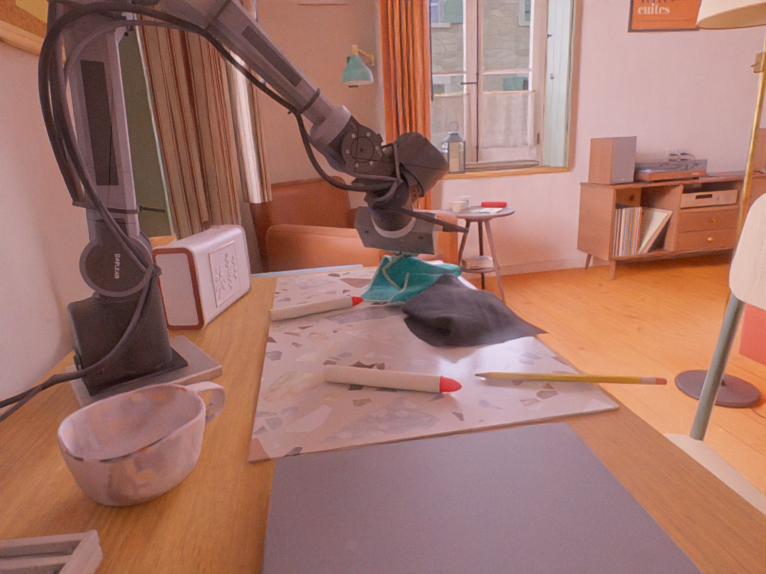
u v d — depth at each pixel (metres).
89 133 0.439
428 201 3.142
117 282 0.462
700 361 2.062
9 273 0.563
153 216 1.013
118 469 0.306
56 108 0.366
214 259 0.684
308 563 0.252
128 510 0.330
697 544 0.278
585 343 2.301
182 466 0.339
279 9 2.844
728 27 1.670
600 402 0.424
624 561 0.243
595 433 0.386
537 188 3.403
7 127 0.587
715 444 1.519
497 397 0.441
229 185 0.957
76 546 0.281
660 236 3.342
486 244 3.449
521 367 0.496
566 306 2.810
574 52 3.198
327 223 2.853
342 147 0.541
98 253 0.449
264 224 2.521
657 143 3.466
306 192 2.716
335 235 2.221
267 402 0.455
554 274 3.467
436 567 0.245
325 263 2.272
